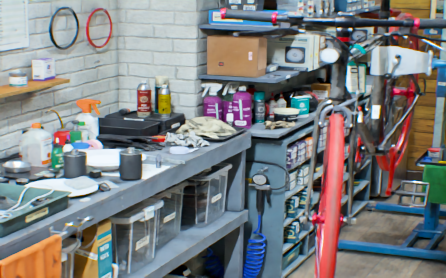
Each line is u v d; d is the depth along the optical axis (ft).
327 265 7.193
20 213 8.946
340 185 7.258
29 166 11.068
